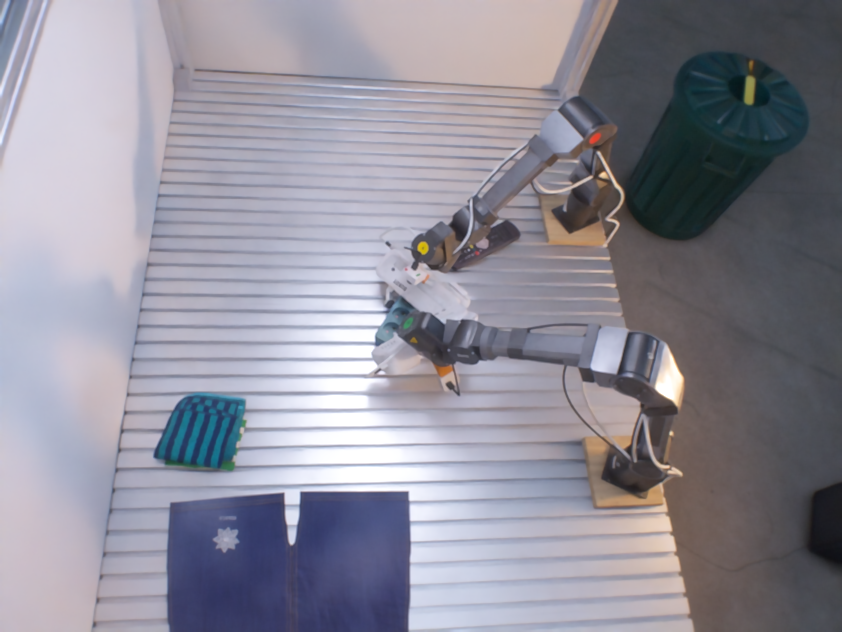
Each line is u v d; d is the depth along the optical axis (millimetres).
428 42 1634
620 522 1257
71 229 974
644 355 948
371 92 1703
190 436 1201
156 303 1350
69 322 969
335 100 1675
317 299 1401
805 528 2246
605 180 1397
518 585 1181
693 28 3463
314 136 1610
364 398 1310
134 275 1299
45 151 879
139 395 1269
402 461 1260
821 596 2143
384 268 1361
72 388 982
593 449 1301
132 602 1092
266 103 1643
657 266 2693
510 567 1193
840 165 3114
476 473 1267
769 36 3516
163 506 1168
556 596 1180
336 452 1253
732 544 2189
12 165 786
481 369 1372
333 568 1153
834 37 3590
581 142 1167
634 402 1380
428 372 1354
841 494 2134
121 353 1219
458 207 1563
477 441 1298
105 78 1114
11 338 788
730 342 2564
